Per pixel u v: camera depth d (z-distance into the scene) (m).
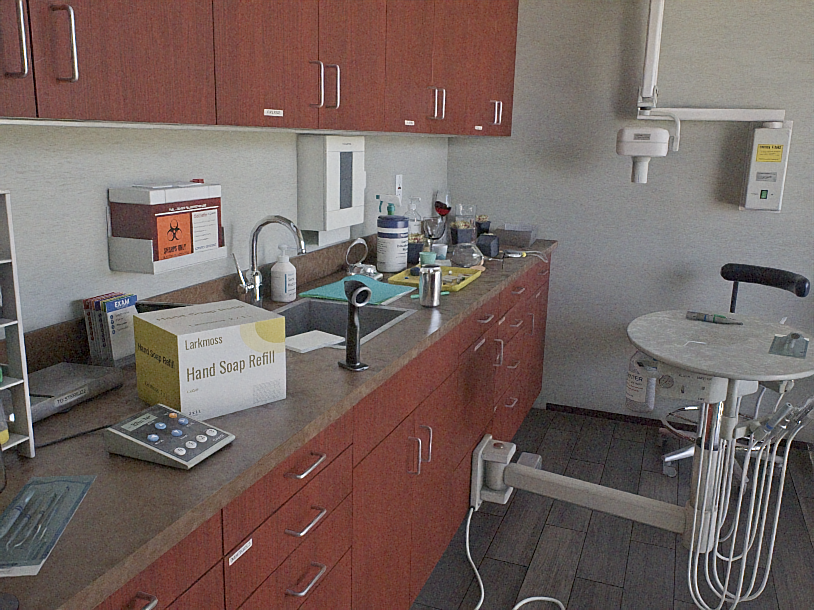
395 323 1.924
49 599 0.766
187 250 1.653
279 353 1.335
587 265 3.581
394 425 1.741
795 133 3.146
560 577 2.349
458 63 2.681
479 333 2.428
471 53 2.820
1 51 0.923
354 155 2.441
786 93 3.128
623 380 3.632
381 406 1.647
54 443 1.143
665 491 2.948
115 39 1.100
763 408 3.421
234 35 1.379
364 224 2.840
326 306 2.158
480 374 2.502
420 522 2.023
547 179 3.566
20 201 1.356
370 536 1.668
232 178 1.982
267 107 1.512
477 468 2.501
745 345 2.031
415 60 2.272
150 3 1.162
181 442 1.111
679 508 2.268
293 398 1.365
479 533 2.598
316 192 2.294
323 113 1.743
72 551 0.854
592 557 2.467
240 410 1.299
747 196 3.160
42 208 1.404
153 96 1.190
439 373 2.045
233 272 2.033
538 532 2.615
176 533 0.929
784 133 3.061
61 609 0.758
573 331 3.673
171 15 1.210
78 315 1.518
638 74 3.323
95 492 0.993
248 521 1.152
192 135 1.804
